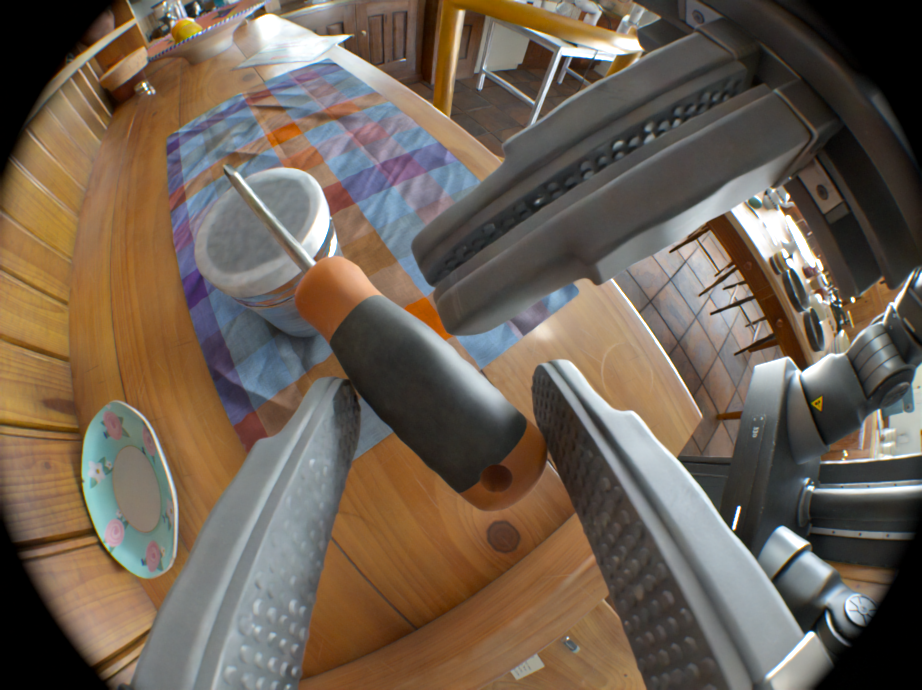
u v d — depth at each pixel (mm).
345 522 165
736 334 1568
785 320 766
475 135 1651
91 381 143
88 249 171
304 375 186
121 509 118
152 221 196
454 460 76
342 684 104
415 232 227
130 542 108
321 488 59
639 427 56
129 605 77
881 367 123
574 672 302
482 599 150
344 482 72
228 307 189
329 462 66
